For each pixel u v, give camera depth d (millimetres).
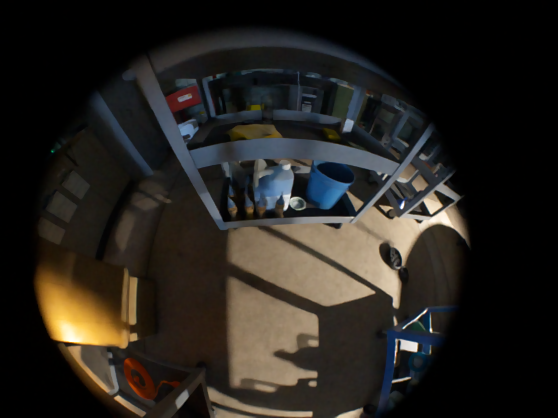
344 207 660
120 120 536
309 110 1171
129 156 948
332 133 338
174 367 369
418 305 404
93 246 765
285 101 1340
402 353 242
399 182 747
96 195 757
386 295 522
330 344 486
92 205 724
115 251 881
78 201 540
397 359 230
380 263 615
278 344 532
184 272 738
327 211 658
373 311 506
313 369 437
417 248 580
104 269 388
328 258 686
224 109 1472
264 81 765
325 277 645
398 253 580
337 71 110
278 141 255
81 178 509
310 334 532
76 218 542
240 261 735
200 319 618
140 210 1044
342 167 529
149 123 947
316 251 711
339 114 1110
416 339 161
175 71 91
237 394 408
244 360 508
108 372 366
